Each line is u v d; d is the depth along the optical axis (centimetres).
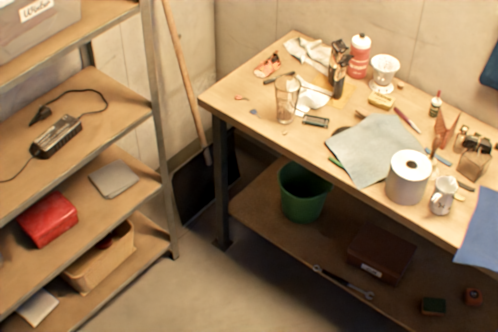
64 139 185.9
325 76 217.5
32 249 204.2
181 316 244.5
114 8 169.0
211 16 266.8
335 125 198.7
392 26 206.0
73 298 233.1
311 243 245.6
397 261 226.9
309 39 234.8
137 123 197.9
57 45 155.7
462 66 195.1
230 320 243.6
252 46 262.9
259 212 257.3
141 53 241.5
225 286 255.6
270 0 239.1
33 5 146.4
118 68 234.7
